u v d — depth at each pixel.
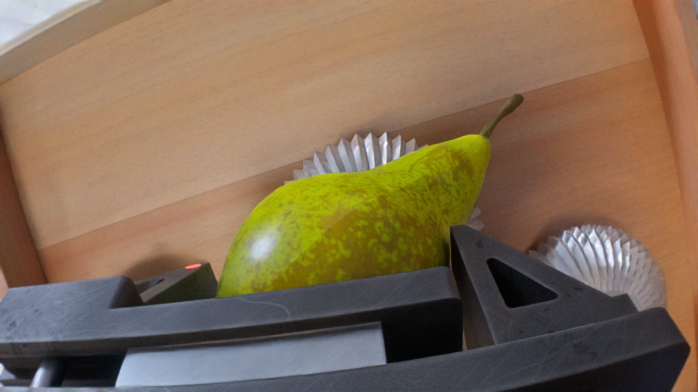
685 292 0.219
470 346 0.118
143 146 0.214
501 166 0.213
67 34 0.193
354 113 0.211
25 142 0.215
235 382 0.060
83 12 0.178
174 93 0.211
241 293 0.107
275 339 0.069
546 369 0.054
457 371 0.056
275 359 0.066
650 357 0.053
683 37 0.173
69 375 0.077
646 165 0.212
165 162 0.215
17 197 0.216
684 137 0.197
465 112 0.210
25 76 0.211
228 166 0.215
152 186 0.217
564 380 0.053
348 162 0.181
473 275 0.107
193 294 0.113
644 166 0.212
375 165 0.179
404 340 0.072
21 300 0.081
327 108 0.211
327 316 0.068
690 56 0.173
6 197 0.207
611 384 0.055
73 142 0.215
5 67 0.194
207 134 0.213
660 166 0.211
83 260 0.222
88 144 0.215
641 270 0.183
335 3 0.205
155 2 0.201
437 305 0.068
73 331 0.072
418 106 0.210
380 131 0.212
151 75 0.210
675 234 0.216
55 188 0.217
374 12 0.206
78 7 0.175
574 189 0.214
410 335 0.071
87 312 0.076
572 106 0.209
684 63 0.179
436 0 0.204
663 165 0.211
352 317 0.069
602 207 0.215
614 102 0.208
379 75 0.209
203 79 0.210
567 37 0.205
